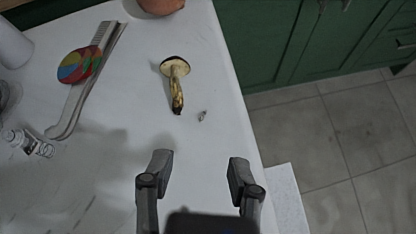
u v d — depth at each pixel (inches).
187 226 1.99
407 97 45.40
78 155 10.35
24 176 10.10
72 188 9.80
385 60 39.53
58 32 13.36
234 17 22.90
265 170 10.40
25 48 12.21
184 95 11.11
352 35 29.94
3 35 10.70
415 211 37.04
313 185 40.61
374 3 24.03
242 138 10.22
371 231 36.63
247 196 4.68
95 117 11.00
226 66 11.58
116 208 9.43
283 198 9.91
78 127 10.87
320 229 37.72
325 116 45.10
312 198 39.80
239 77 35.38
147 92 11.29
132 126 10.71
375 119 44.14
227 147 10.12
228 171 6.14
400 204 37.77
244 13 23.02
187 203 9.38
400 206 37.64
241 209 4.86
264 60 32.28
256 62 32.38
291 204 9.79
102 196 9.63
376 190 39.17
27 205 9.57
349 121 44.40
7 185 9.97
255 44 28.42
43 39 13.29
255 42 28.03
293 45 29.52
